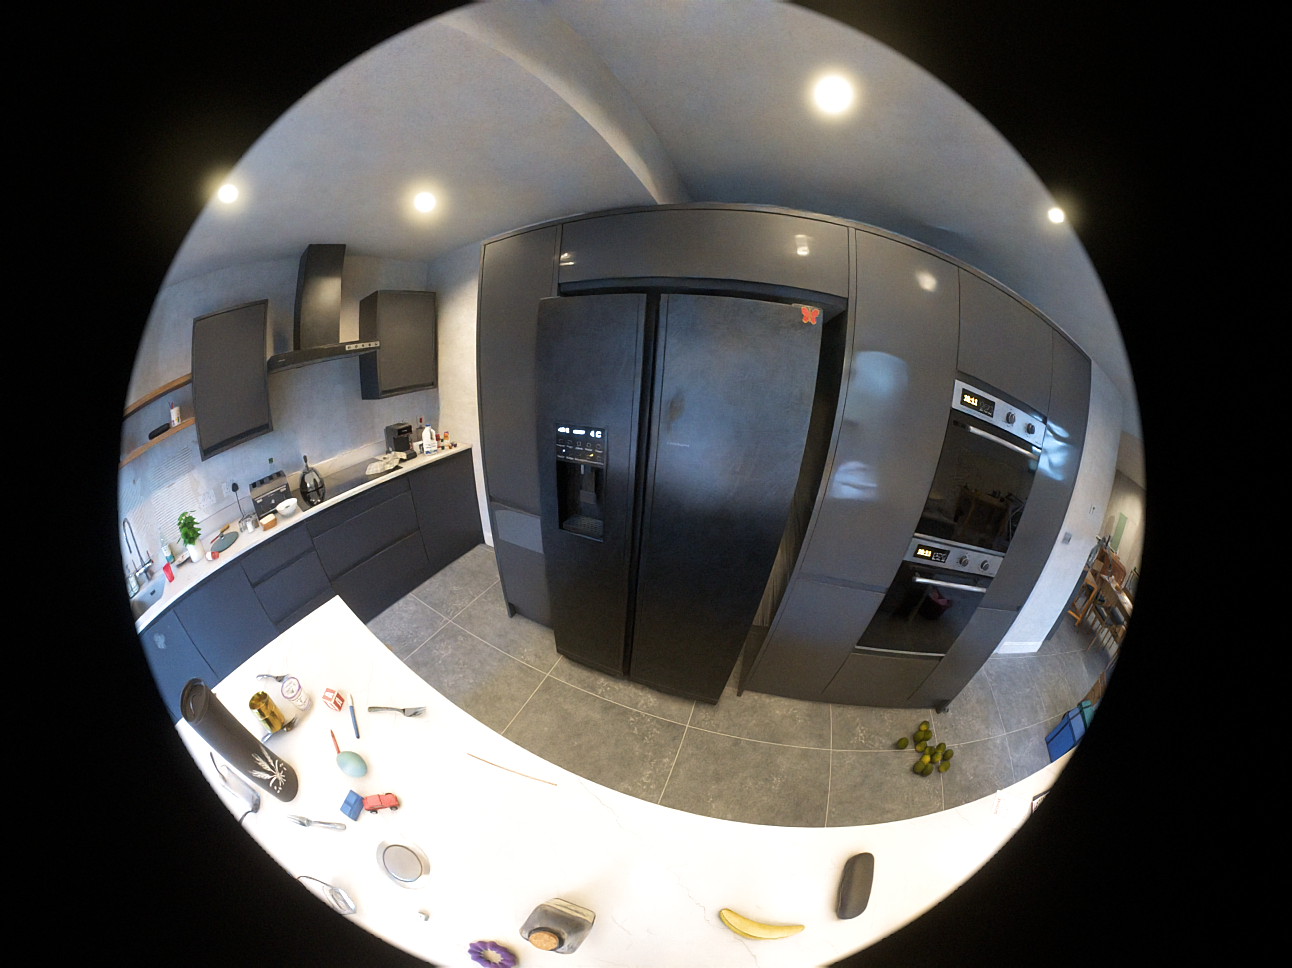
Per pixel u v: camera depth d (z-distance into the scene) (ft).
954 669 3.042
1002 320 1.540
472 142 1.292
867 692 3.856
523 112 1.055
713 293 3.223
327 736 1.087
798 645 4.049
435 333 7.015
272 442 3.817
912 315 2.169
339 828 0.498
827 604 3.671
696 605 3.870
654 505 3.589
